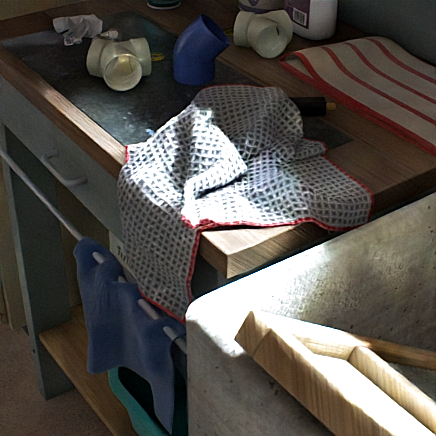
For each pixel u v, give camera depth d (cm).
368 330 97.3
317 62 122.7
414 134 107.6
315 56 123.2
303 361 66.5
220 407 77.9
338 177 99.0
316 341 74.9
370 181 98.9
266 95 109.4
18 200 154.1
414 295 100.2
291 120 106.2
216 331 76.1
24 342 197.2
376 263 91.9
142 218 95.6
